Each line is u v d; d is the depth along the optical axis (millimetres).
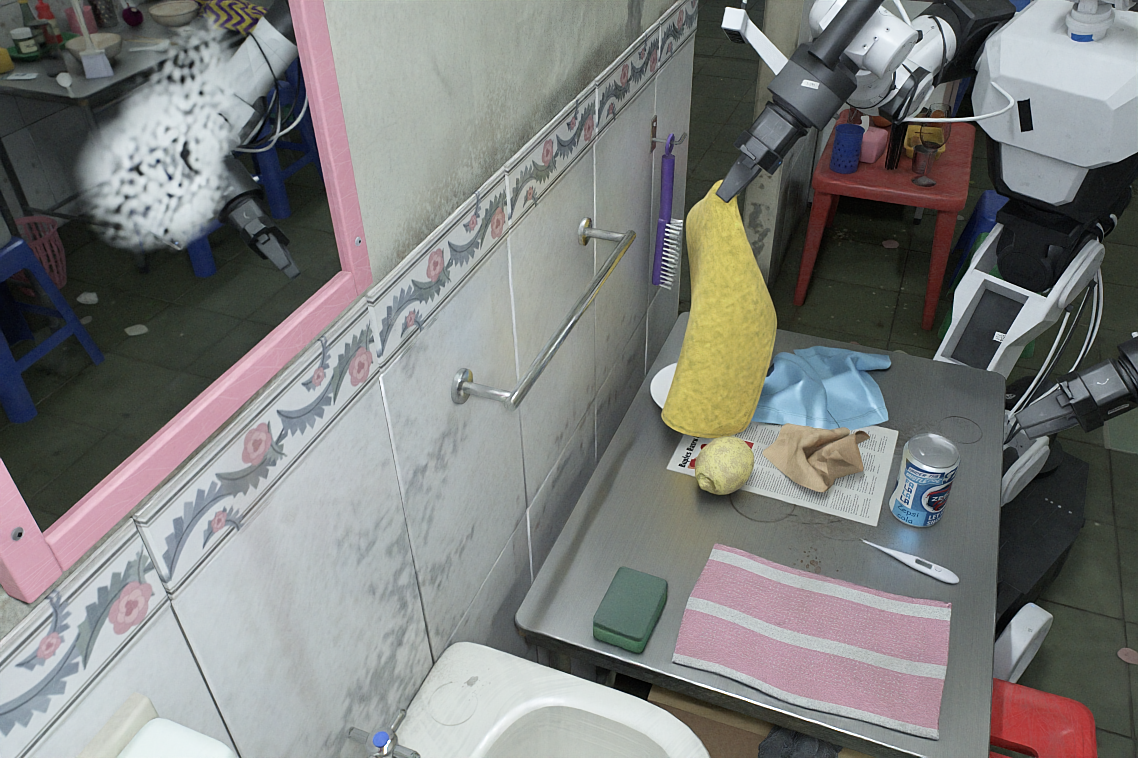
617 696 953
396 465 820
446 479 924
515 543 1168
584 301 1011
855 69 1106
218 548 600
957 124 3017
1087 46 1313
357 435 742
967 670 1048
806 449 1285
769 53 1131
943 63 1406
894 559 1181
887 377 1482
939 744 977
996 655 1739
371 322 724
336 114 594
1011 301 1628
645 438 1378
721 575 1160
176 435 519
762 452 1346
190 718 616
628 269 1382
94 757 524
